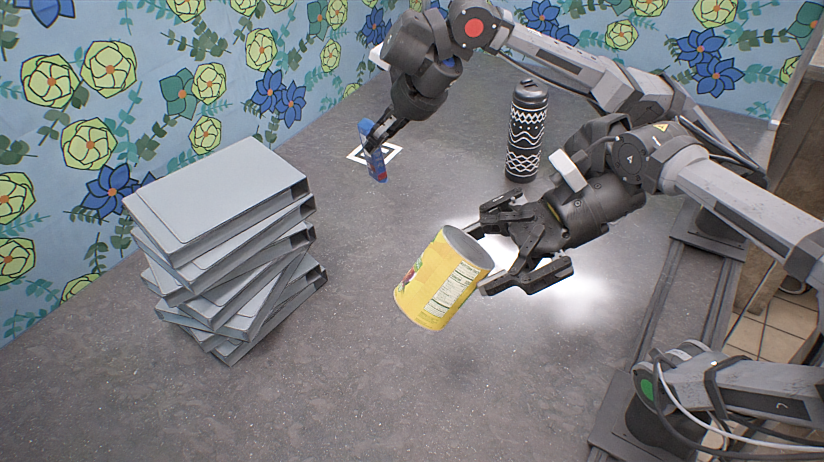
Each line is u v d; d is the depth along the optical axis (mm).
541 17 1441
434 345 852
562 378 801
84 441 756
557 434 738
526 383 797
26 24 748
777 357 1823
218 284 776
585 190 596
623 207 602
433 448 730
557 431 742
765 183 867
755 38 1198
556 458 714
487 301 913
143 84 929
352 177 1182
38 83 787
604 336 853
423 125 1326
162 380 823
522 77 1488
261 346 863
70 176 875
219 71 1056
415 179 1168
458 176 1171
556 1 1394
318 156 1245
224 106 1097
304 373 823
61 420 780
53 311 932
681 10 1246
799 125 1830
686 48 1289
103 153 910
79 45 817
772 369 504
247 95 1140
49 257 892
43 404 800
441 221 1066
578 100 1387
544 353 834
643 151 528
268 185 783
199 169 818
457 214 1079
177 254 701
